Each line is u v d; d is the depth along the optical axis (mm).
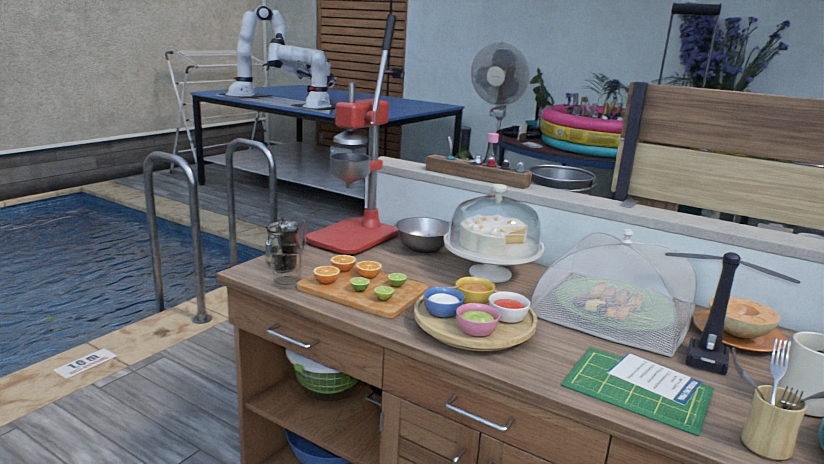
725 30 3948
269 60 4245
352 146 4915
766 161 1451
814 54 3804
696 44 4007
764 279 1398
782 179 1442
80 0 4615
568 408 1060
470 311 1250
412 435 1321
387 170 1908
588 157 3445
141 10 5053
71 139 4795
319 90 4249
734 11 3979
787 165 1429
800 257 1343
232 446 2046
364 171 1685
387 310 1336
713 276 1457
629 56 4404
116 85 5014
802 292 1362
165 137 5558
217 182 5295
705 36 3973
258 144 3062
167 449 2015
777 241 1365
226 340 2715
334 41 5855
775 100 1409
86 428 2095
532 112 4917
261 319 1501
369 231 1816
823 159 1387
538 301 1438
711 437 990
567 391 1097
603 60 4511
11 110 4377
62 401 2231
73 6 4581
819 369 1031
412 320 1330
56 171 4779
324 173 4844
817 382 1039
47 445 2003
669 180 1583
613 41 4438
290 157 5344
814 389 1044
